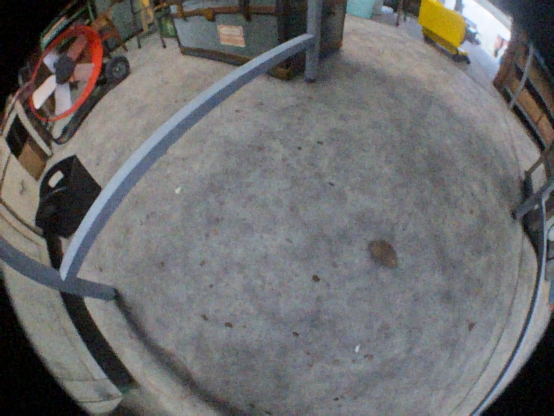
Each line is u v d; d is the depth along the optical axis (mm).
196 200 519
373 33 1092
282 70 692
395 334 353
